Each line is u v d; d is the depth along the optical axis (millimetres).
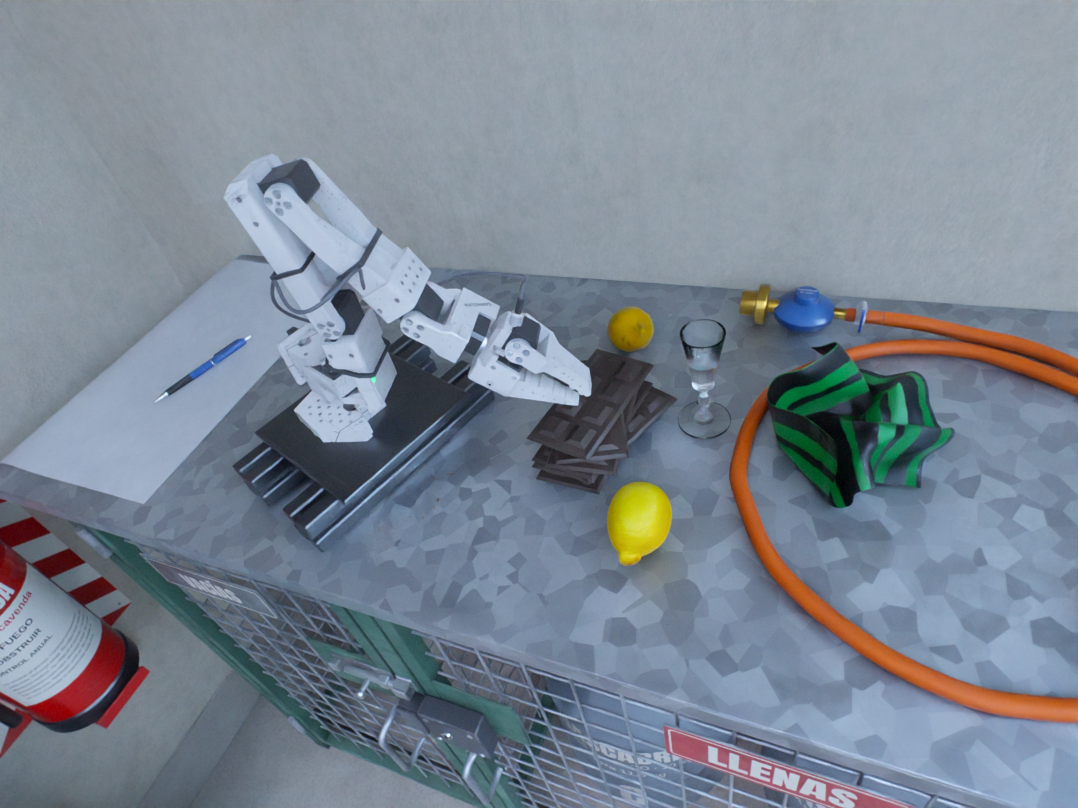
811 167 656
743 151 669
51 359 1020
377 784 1341
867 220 672
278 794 1362
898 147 615
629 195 751
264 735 1456
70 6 857
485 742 790
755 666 471
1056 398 587
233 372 844
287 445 657
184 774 1356
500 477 639
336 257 506
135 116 953
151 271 1150
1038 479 534
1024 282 657
